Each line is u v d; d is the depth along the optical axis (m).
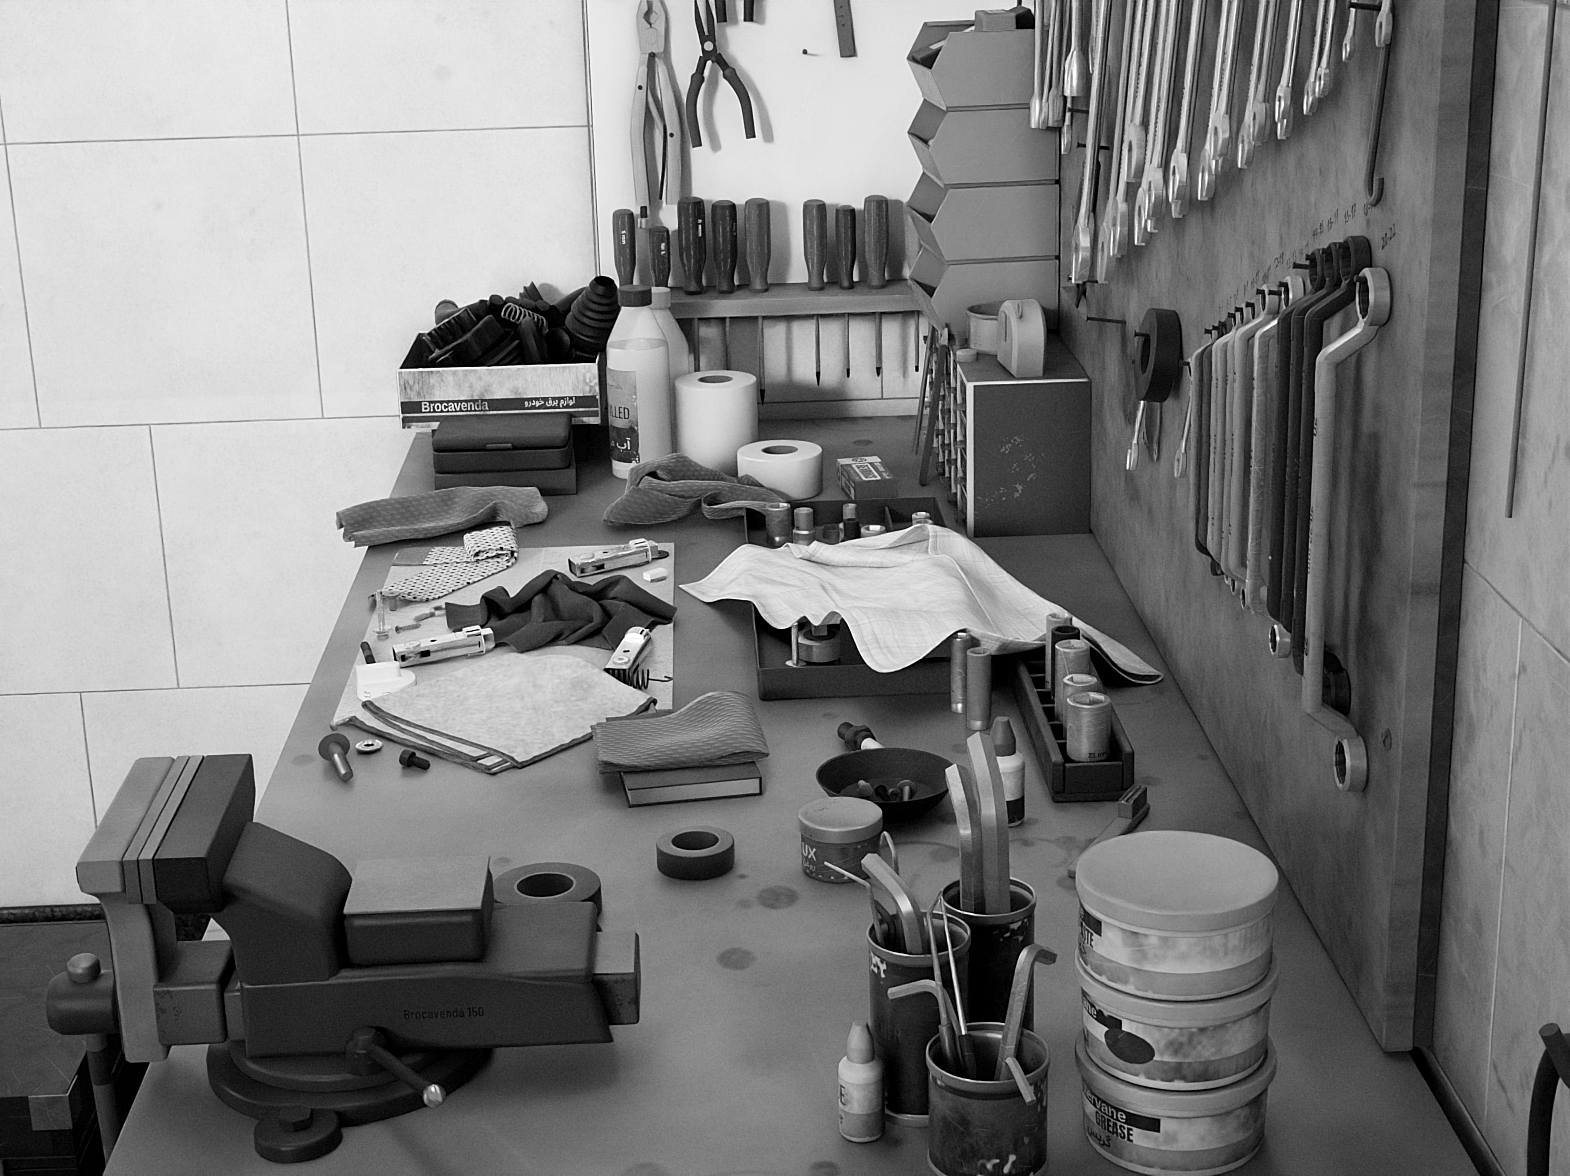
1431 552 1.307
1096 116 2.080
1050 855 1.682
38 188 2.776
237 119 2.761
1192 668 1.916
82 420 2.862
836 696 1.985
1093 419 2.360
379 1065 1.366
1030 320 2.361
